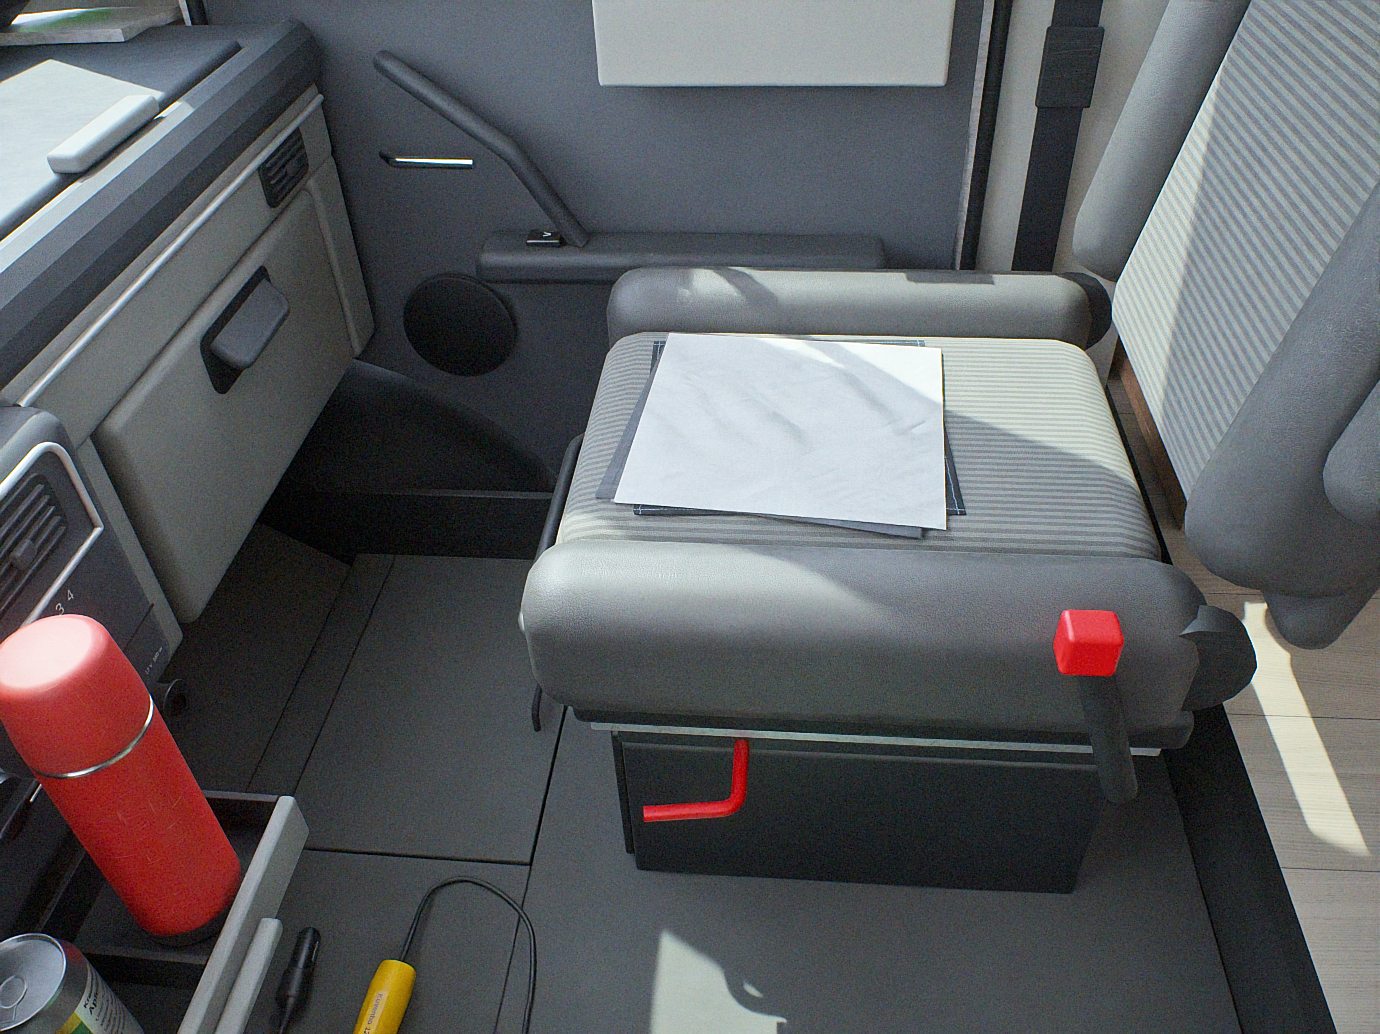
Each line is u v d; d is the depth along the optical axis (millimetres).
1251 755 910
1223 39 826
